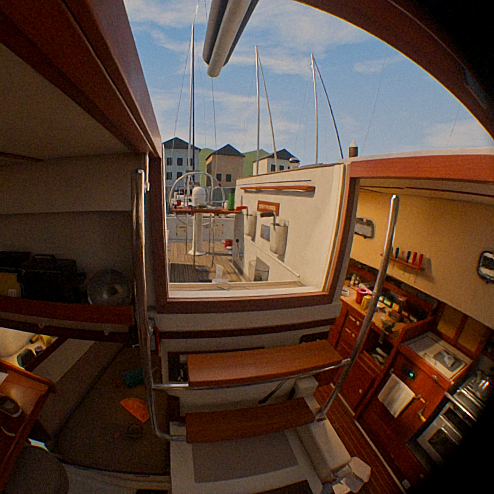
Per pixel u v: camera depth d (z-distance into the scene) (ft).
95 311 2.499
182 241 13.298
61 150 1.819
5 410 2.324
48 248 3.035
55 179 2.289
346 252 2.793
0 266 2.709
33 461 2.017
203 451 2.652
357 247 5.847
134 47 0.596
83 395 4.268
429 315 3.603
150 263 2.624
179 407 3.138
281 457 2.403
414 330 3.443
